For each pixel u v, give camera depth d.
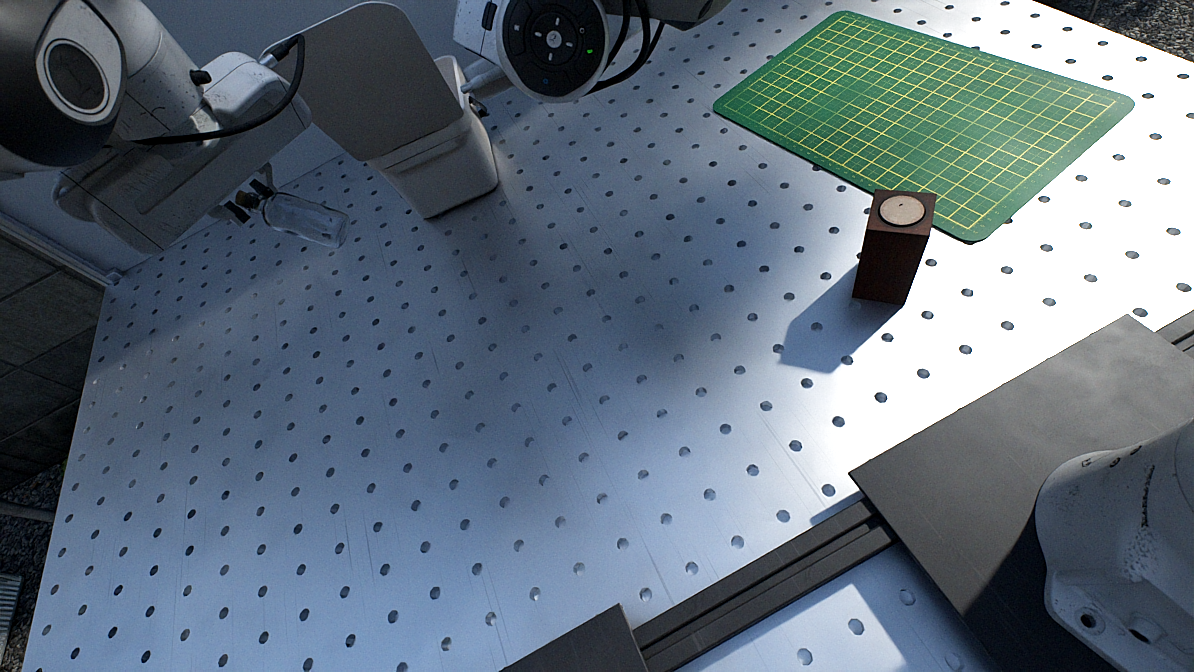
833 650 0.437
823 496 0.499
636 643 0.437
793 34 0.878
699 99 0.855
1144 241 0.544
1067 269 0.550
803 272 0.633
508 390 0.658
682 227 0.722
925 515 0.429
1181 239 0.535
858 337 0.572
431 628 0.532
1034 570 0.392
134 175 0.411
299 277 0.892
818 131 0.743
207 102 0.437
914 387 0.529
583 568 0.535
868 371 0.550
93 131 0.296
